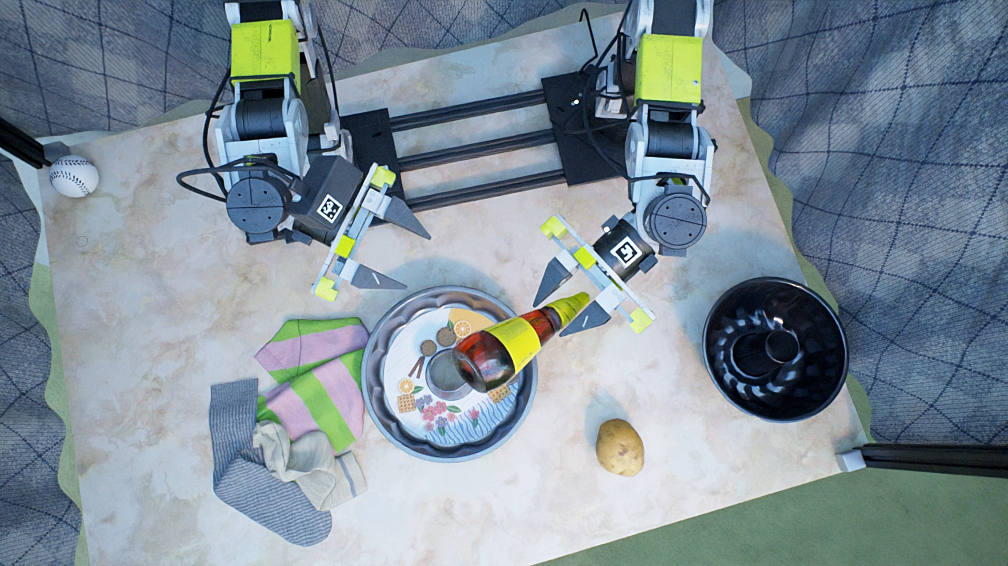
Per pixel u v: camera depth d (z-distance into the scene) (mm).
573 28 1238
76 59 990
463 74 1216
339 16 1077
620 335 1112
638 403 1087
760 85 1164
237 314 1114
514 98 1186
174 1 931
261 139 717
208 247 1139
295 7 775
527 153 1182
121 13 951
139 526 1038
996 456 767
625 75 946
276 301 1119
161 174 1167
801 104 1075
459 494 1053
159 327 1108
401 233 1147
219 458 1056
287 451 1025
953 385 886
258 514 1039
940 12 738
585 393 1090
